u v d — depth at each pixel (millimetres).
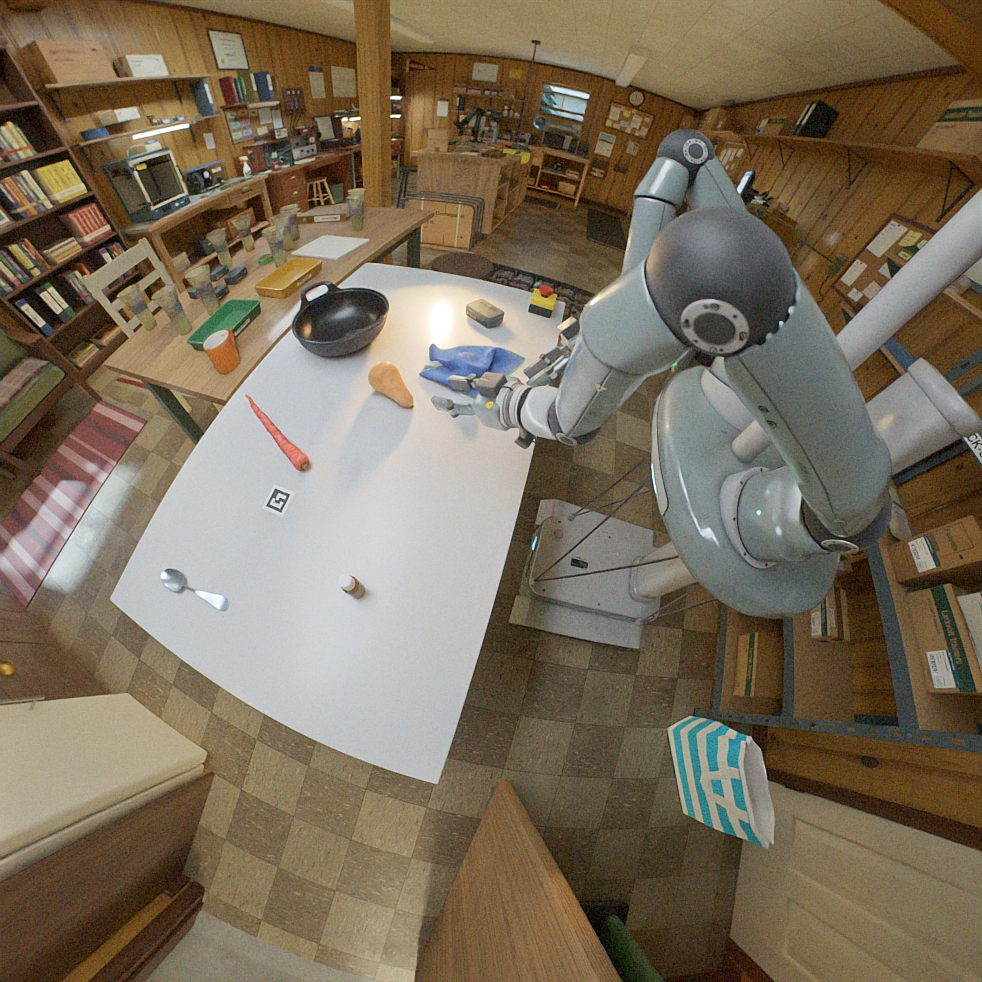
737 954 426
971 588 399
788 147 1228
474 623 485
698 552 413
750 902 523
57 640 718
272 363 696
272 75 1746
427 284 927
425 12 1442
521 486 615
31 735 308
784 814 633
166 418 1406
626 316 187
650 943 511
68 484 1067
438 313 848
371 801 772
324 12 1328
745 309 119
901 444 265
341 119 2823
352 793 776
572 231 3454
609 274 2845
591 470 1589
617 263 3078
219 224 2088
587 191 4504
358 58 743
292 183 2409
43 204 774
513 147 2928
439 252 2592
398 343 767
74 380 1160
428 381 713
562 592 1062
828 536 237
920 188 534
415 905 576
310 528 520
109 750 434
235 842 576
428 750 374
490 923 370
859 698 611
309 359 713
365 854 657
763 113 1461
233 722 811
